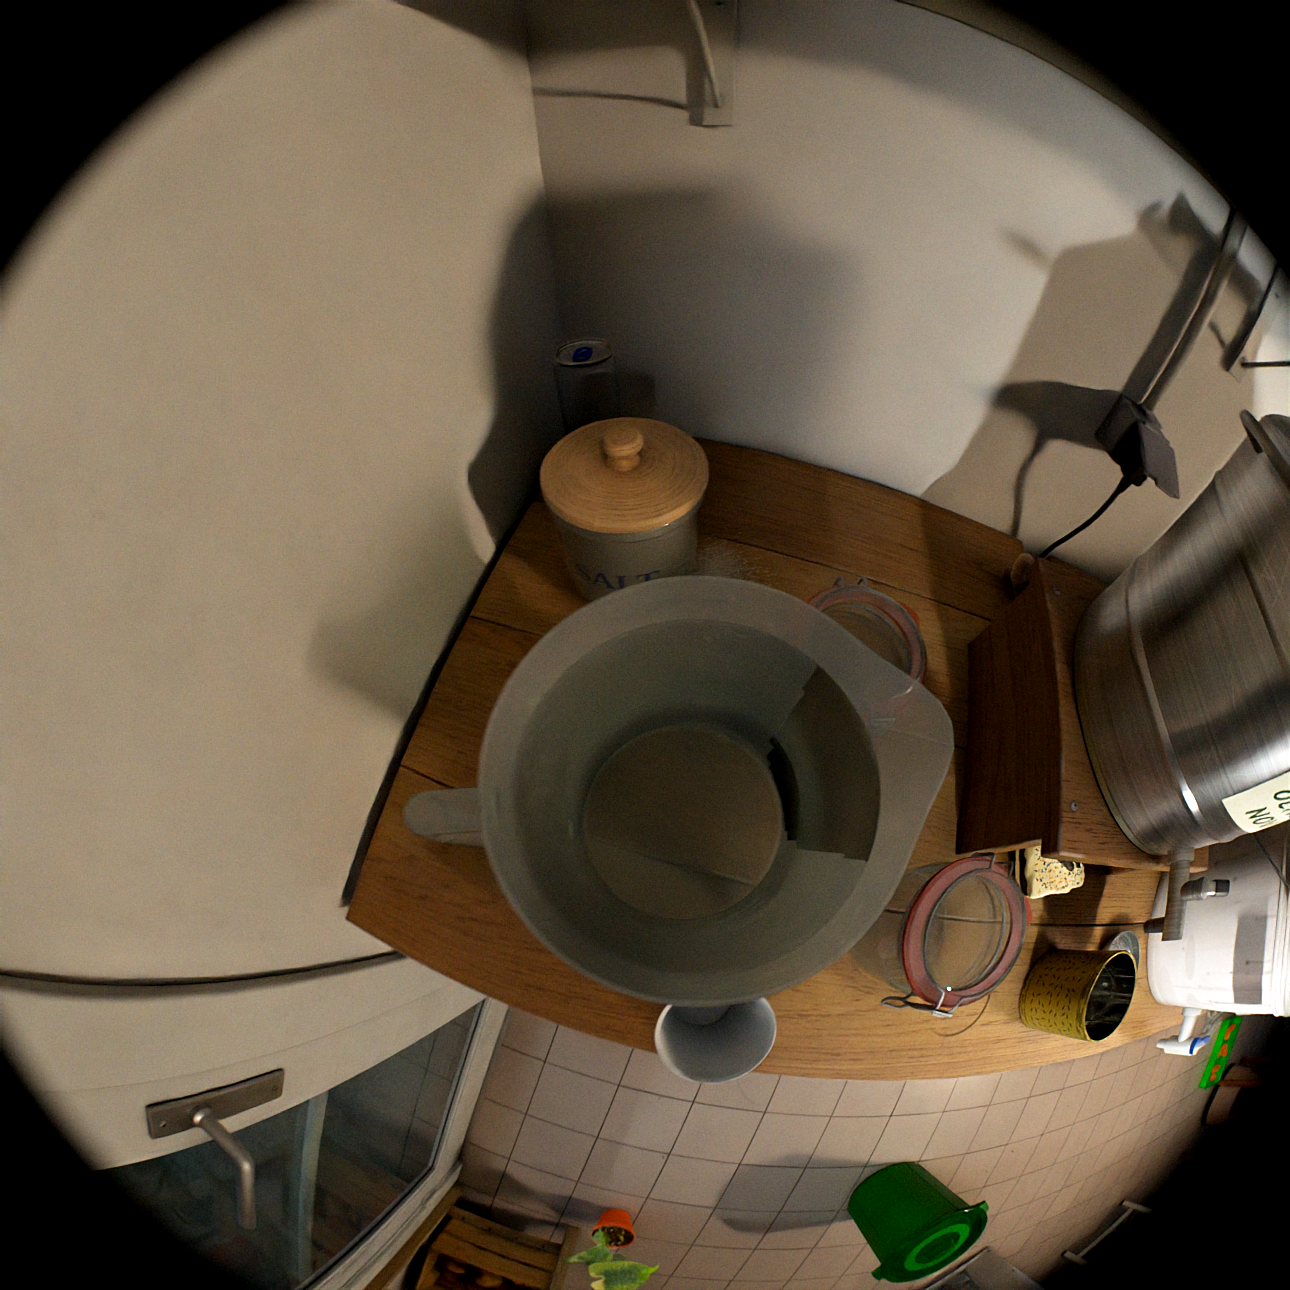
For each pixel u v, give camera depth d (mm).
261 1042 186
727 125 190
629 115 198
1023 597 309
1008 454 381
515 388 399
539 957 302
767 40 104
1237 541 87
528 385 419
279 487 196
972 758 342
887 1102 789
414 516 328
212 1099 121
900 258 259
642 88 170
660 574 360
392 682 357
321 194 116
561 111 197
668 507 301
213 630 176
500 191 236
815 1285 401
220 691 188
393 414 264
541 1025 960
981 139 118
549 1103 851
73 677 92
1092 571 442
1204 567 116
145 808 137
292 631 237
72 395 56
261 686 219
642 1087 878
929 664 395
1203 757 117
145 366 87
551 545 460
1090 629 229
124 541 110
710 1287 455
